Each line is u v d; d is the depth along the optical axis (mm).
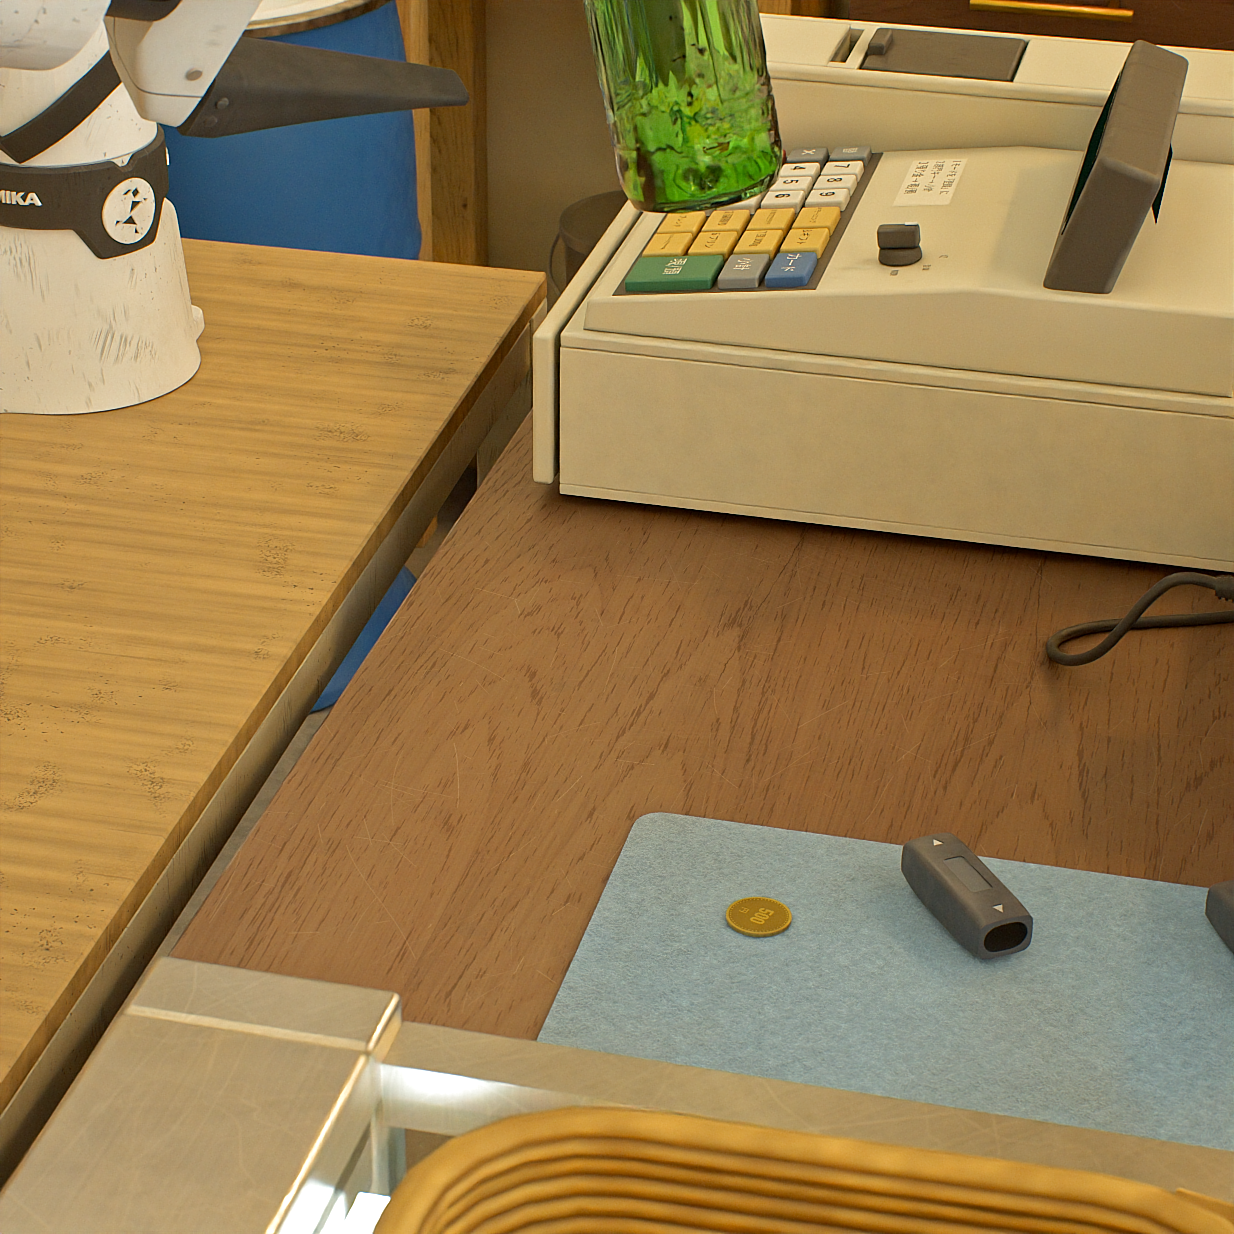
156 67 947
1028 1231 640
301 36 2796
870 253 1472
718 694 1340
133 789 1288
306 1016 779
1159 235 1478
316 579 1467
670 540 1479
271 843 1224
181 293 1693
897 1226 646
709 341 1458
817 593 1430
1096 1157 747
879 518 1474
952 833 1238
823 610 1414
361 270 1841
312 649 1443
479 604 1415
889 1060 1093
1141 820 1249
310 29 2776
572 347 1472
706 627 1398
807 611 1413
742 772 1280
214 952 1153
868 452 1459
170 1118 740
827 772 1280
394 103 1032
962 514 1462
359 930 1168
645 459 1490
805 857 1215
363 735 1304
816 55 1632
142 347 1650
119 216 1611
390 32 2915
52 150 1584
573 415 1488
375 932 1167
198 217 2813
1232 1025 1115
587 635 1389
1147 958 1154
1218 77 1605
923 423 1444
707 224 1522
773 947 1157
